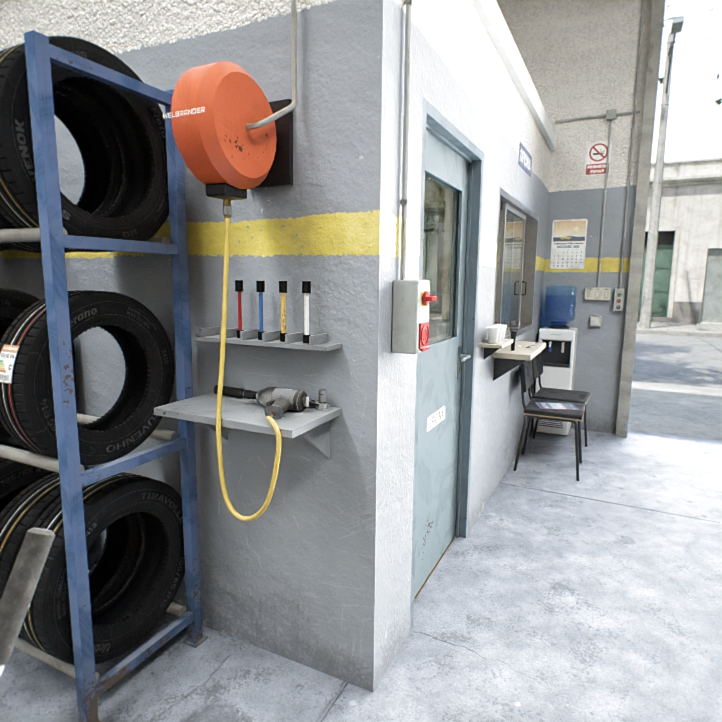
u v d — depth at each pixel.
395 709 1.736
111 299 1.714
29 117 1.404
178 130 1.391
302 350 1.753
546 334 4.705
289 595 1.917
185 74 1.407
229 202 1.537
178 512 2.000
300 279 1.721
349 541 1.769
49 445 1.565
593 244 4.741
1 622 0.673
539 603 2.311
